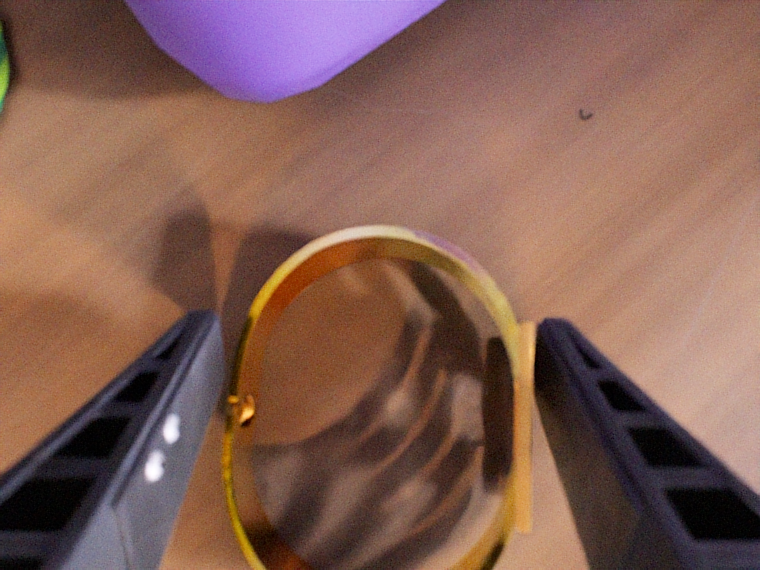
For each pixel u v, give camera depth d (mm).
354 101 124
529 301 116
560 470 87
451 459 111
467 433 111
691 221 119
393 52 127
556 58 126
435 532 108
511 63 126
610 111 124
